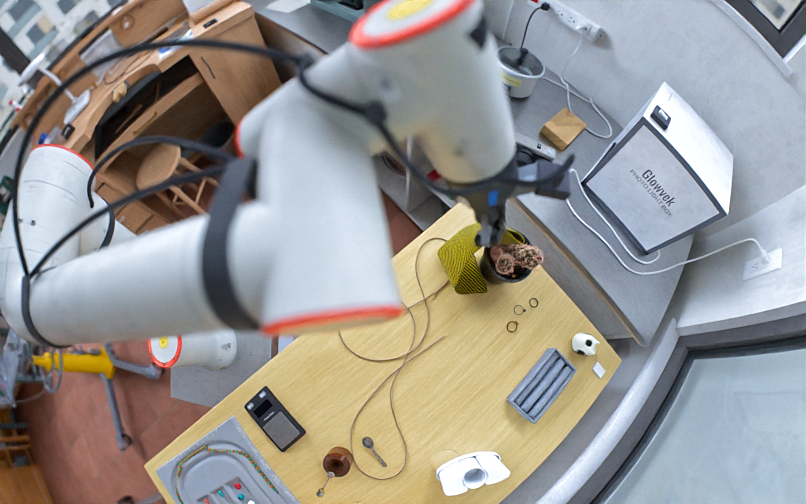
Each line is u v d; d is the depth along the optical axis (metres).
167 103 0.856
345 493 0.413
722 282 0.425
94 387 1.056
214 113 1.469
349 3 0.850
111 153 0.187
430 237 0.584
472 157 0.194
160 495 0.752
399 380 0.492
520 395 0.455
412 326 0.525
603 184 0.527
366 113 0.142
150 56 0.706
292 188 0.132
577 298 0.656
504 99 0.168
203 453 0.413
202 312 0.126
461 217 0.599
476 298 0.542
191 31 0.733
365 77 0.139
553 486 0.424
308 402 0.475
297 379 0.489
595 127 0.654
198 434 0.437
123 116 0.893
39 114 0.070
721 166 0.326
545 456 0.430
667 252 0.529
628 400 0.464
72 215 0.191
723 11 0.210
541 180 0.205
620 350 0.673
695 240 0.640
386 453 0.444
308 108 0.151
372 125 0.148
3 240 0.105
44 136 0.548
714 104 0.376
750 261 0.349
